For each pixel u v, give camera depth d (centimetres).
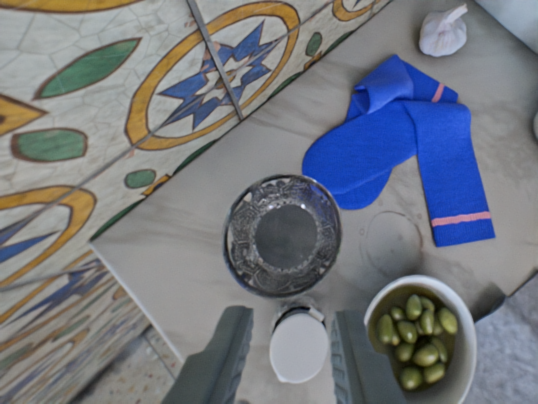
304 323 24.3
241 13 24.2
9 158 19.0
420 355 30.3
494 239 38.3
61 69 16.8
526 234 39.0
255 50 29.5
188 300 32.0
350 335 12.5
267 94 38.8
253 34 27.4
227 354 10.8
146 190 33.7
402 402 9.4
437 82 43.5
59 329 46.5
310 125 39.5
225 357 10.6
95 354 76.3
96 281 42.4
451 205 38.3
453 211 38.2
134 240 33.0
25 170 20.3
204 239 33.9
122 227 33.2
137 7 17.3
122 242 32.8
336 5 35.1
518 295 36.4
